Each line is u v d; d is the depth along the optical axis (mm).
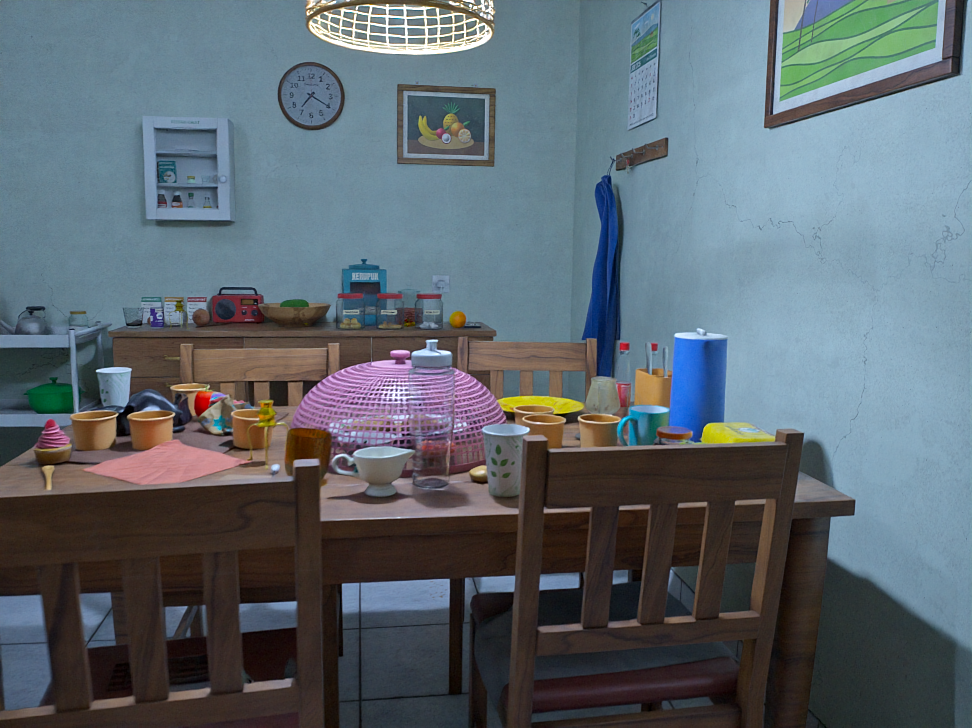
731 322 2201
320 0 1396
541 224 3810
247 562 1226
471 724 1613
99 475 1393
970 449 1323
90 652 1334
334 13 3525
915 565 1459
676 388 1707
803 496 1335
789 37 1862
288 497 927
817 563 1358
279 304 3569
